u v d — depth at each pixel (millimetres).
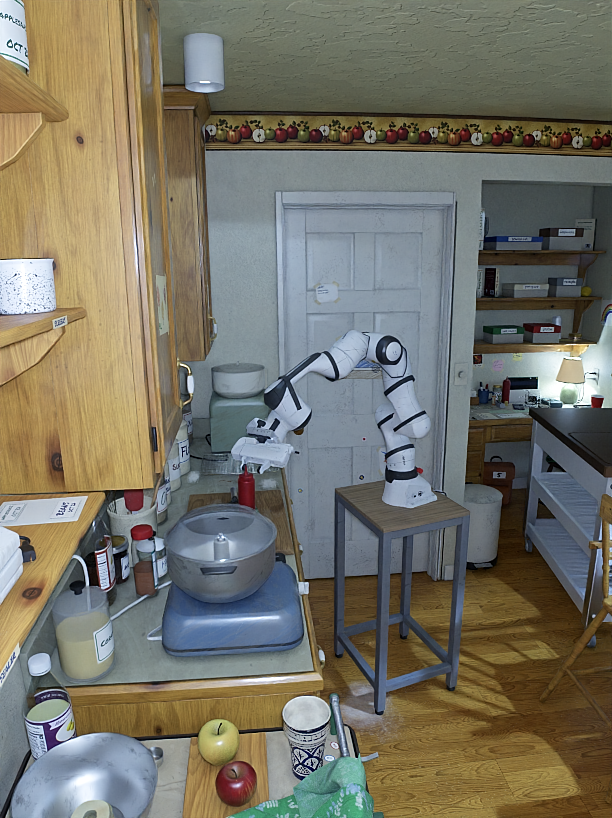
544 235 3982
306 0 1455
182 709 1236
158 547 1606
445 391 3015
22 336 662
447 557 3282
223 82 1738
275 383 1960
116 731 1235
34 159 939
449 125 2697
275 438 1985
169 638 1283
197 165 2315
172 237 2349
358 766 904
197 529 1473
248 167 2661
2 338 606
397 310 2984
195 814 963
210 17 1551
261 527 1457
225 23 1596
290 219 2819
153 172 1146
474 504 3313
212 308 2808
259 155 2653
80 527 874
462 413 3070
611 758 2065
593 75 2050
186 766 1080
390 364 2067
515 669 2563
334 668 2599
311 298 2926
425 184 2756
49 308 841
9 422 1044
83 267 990
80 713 1215
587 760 2063
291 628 1302
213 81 1705
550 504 3174
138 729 1239
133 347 1033
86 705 1212
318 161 2684
